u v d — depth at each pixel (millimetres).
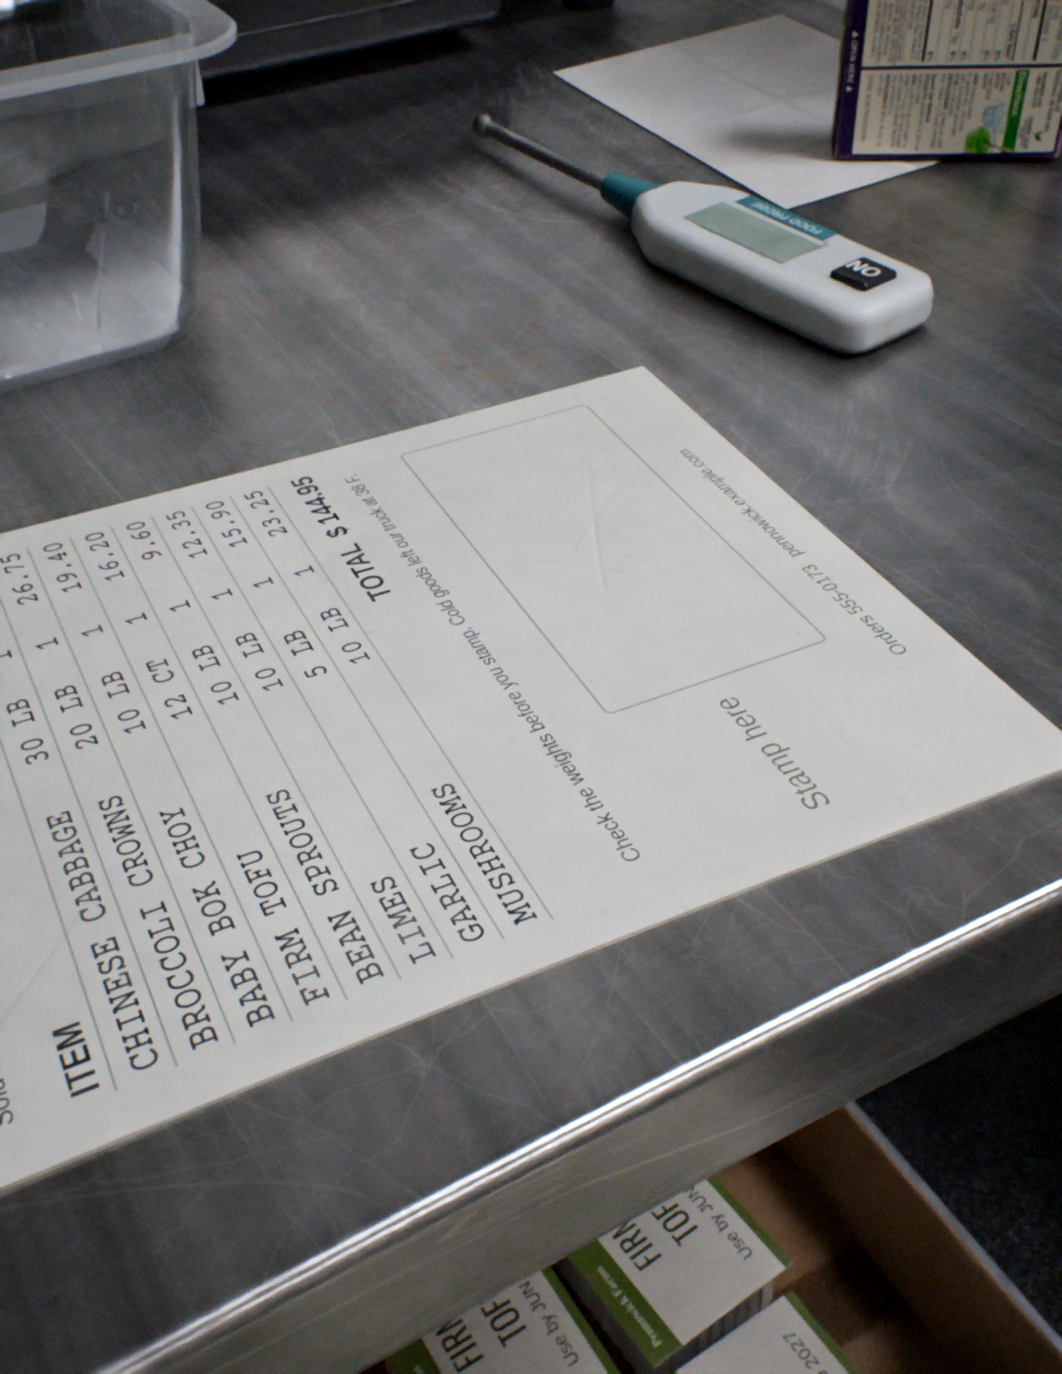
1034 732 383
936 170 640
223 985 331
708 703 395
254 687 406
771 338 542
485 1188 297
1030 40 613
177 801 374
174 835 366
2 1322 280
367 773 380
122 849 363
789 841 358
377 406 516
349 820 367
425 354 542
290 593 437
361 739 389
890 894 346
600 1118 307
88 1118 308
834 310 521
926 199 620
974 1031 361
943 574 435
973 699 393
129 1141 305
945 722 387
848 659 407
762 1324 905
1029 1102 1371
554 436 496
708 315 556
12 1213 295
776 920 342
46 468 492
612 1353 943
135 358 545
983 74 622
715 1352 893
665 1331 903
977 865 352
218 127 702
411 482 478
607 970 332
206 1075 314
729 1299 916
